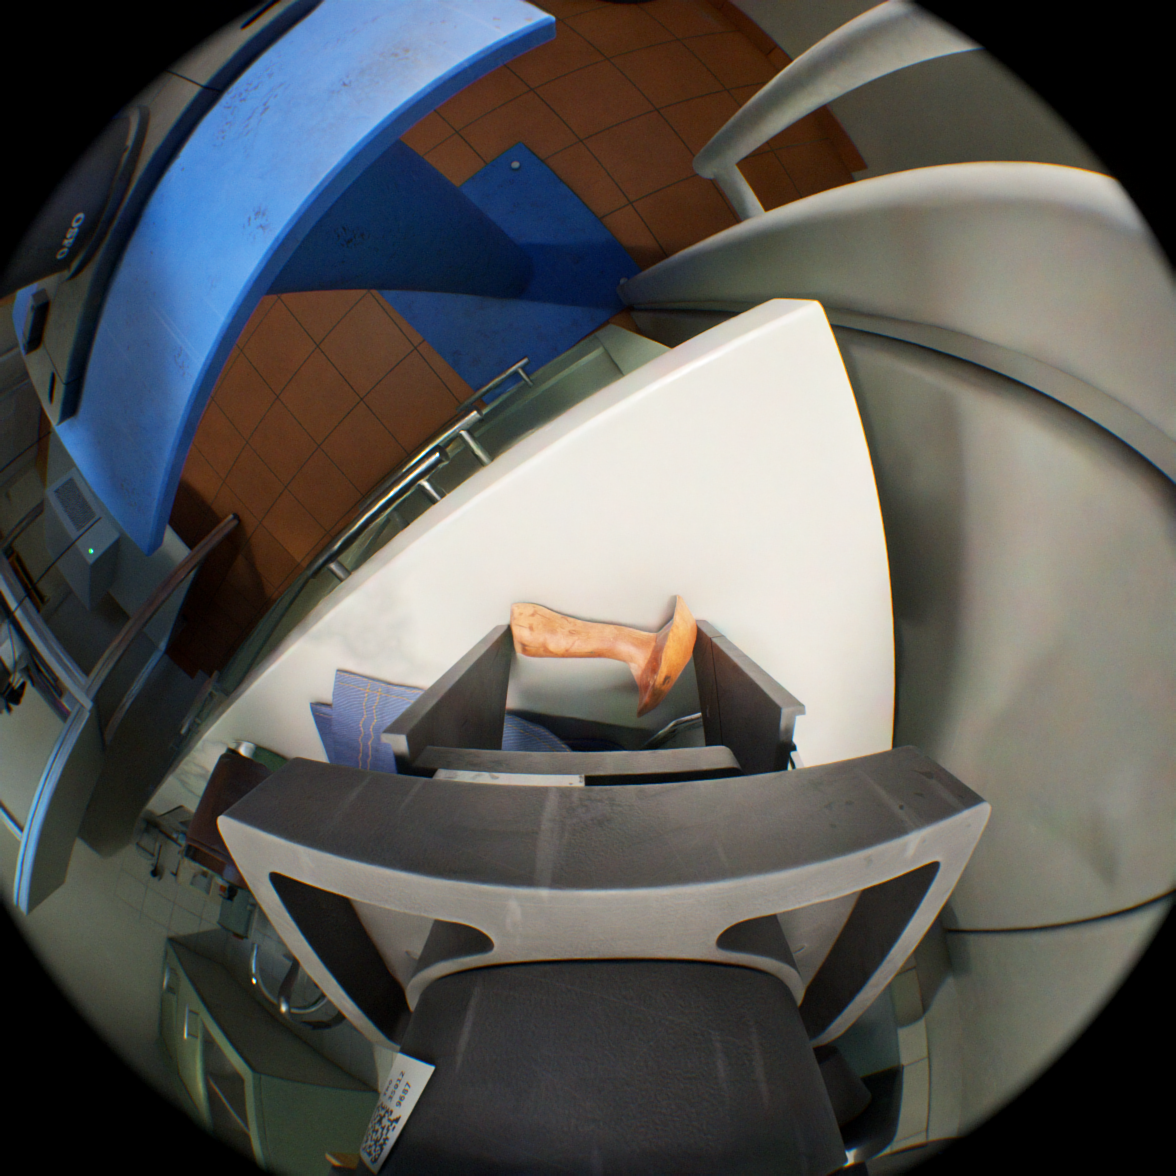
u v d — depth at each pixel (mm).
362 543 473
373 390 886
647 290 453
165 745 1184
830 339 84
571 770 59
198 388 74
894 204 55
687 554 124
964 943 158
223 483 983
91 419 65
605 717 173
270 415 882
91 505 676
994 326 52
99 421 67
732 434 102
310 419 909
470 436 288
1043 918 55
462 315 786
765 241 133
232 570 1189
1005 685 110
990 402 70
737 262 175
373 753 181
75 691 381
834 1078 98
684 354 100
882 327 114
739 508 115
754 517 117
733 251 169
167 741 1204
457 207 237
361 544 473
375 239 161
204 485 976
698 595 134
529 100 460
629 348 354
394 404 914
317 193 51
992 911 116
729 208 639
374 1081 330
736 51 316
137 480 85
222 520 1063
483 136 518
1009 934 87
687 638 115
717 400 96
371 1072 352
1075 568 55
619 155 568
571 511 115
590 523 117
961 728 166
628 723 177
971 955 136
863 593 136
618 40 328
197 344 65
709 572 129
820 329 83
